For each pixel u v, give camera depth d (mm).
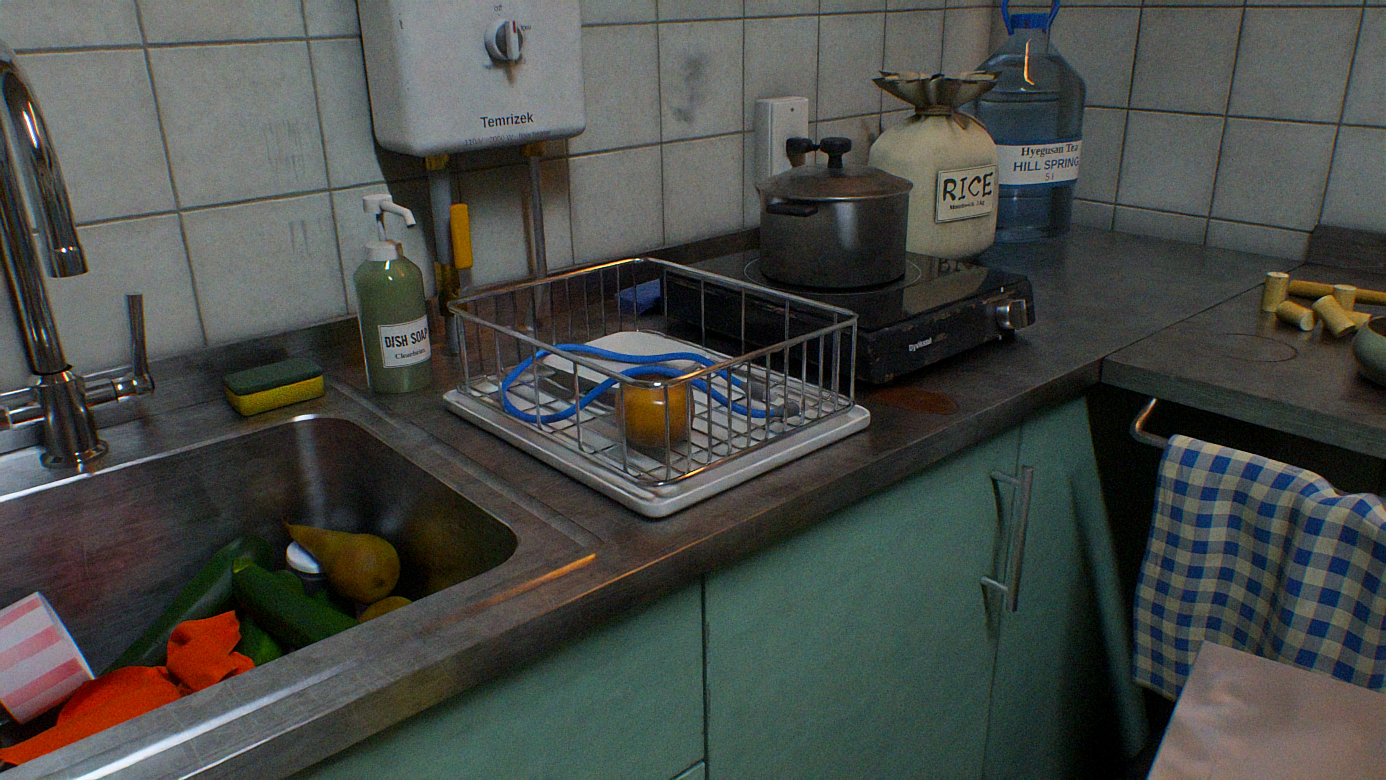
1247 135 1482
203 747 559
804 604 905
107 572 905
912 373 1073
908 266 1224
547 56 1085
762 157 1452
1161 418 1319
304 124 1037
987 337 1125
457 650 637
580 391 1032
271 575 896
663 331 1219
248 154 1009
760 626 871
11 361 923
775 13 1415
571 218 1282
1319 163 1421
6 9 852
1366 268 1399
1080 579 1286
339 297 1110
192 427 968
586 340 1193
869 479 881
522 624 664
